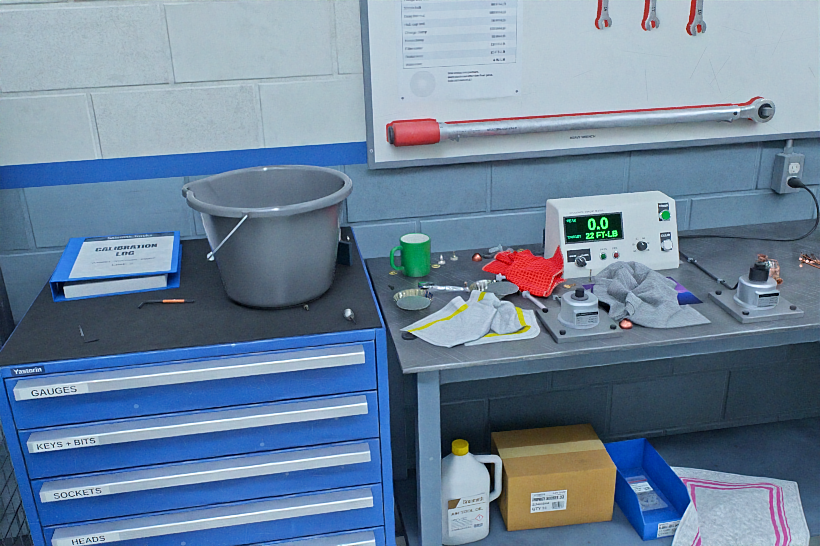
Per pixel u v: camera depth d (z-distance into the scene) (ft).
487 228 7.334
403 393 7.511
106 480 5.141
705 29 6.821
